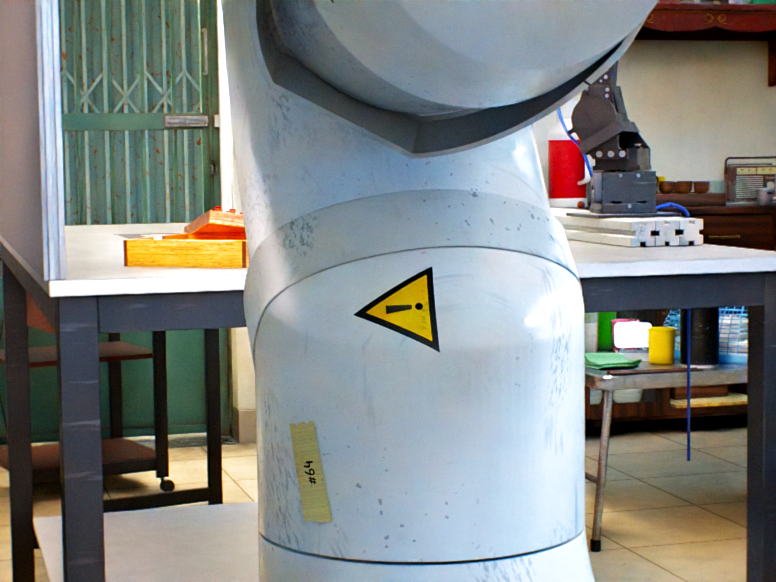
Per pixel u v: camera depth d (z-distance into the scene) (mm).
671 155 6079
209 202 5792
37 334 5672
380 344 483
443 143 517
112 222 5709
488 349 485
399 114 525
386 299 486
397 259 496
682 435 5750
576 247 2424
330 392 490
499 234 511
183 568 3049
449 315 484
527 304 496
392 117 523
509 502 492
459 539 487
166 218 8235
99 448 1936
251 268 525
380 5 423
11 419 3425
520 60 422
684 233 2421
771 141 6192
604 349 4499
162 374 4843
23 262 2420
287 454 504
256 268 520
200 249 2085
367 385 484
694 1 5675
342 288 492
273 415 510
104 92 8100
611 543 4170
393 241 500
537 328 495
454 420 484
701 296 2141
